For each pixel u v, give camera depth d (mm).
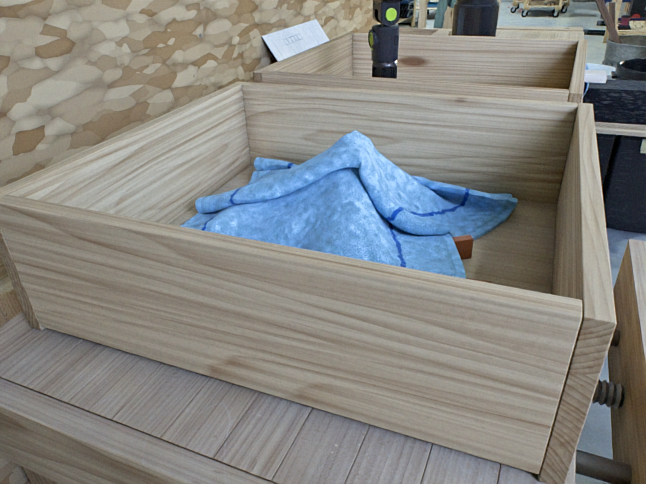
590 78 1146
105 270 384
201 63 978
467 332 285
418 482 322
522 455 314
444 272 452
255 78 771
